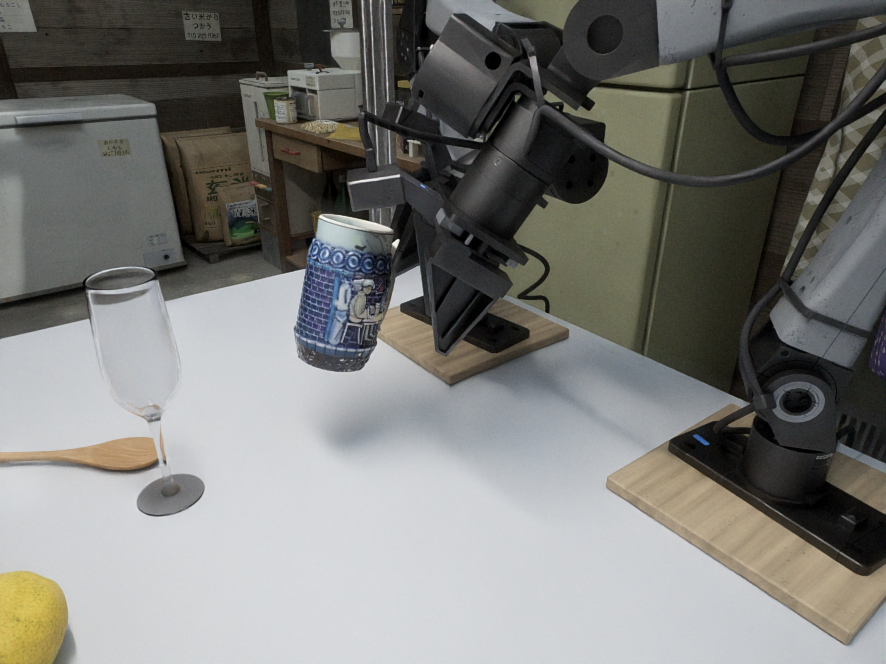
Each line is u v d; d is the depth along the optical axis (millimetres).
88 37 3327
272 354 853
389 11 1029
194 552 540
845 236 477
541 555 536
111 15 3355
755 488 566
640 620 480
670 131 1383
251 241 3641
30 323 2861
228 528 565
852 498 567
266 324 935
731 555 520
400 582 511
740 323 1949
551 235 1703
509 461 649
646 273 1520
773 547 528
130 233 3194
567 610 488
